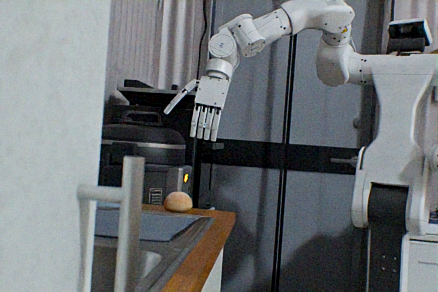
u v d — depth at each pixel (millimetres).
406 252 1622
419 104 1615
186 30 2486
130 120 1552
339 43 1619
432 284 1847
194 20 2473
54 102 259
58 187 271
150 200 1451
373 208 1590
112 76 1913
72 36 275
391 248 1593
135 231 294
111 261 823
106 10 324
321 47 1651
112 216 1129
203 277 739
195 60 2466
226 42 1405
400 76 1625
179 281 666
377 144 1628
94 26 306
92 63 307
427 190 1560
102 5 317
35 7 231
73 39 276
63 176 277
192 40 2472
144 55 2307
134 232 294
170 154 1485
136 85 1787
